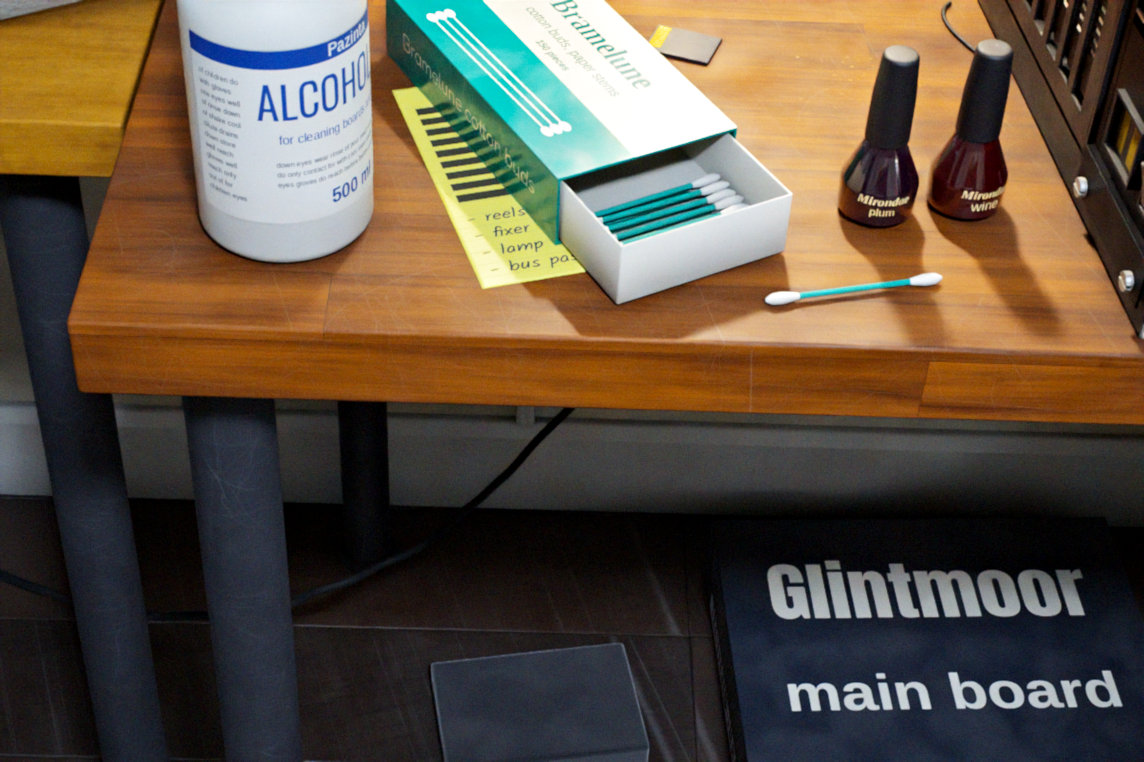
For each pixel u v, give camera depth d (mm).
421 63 881
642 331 771
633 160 854
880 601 1591
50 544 1695
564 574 1695
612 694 1564
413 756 1541
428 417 1690
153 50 909
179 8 737
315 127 751
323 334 765
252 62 726
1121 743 1492
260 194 766
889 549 1636
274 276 787
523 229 818
